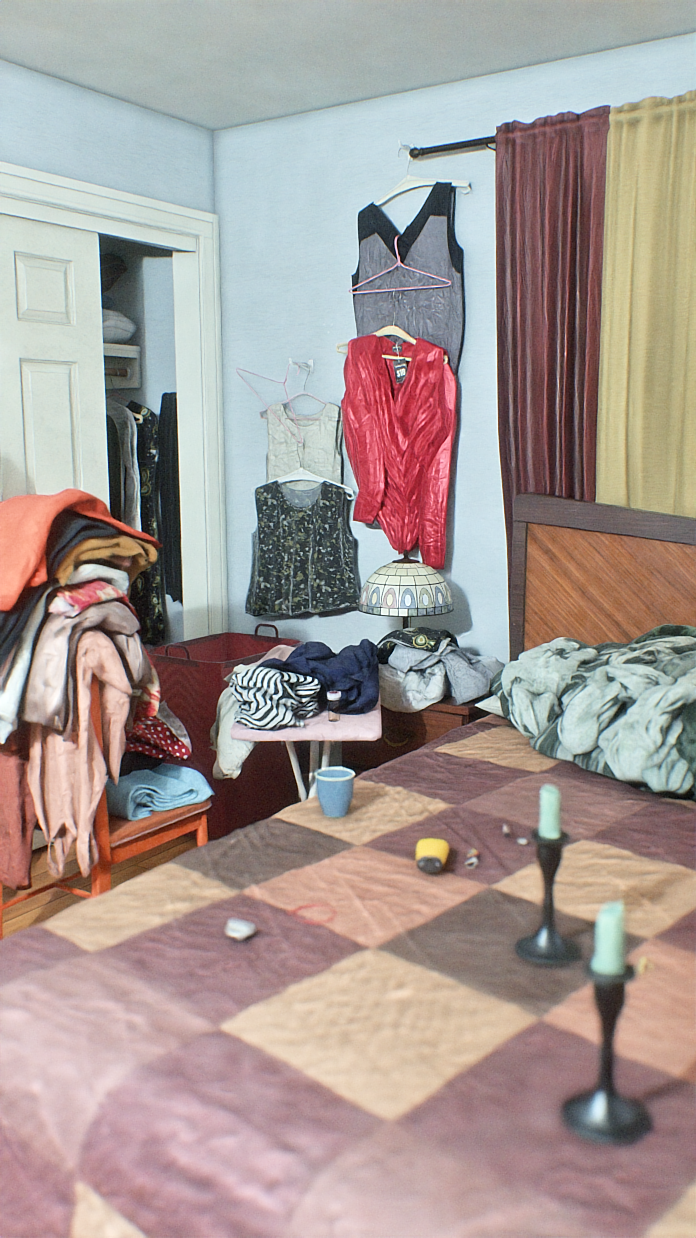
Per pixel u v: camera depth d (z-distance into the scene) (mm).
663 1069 1323
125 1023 1428
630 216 3078
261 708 2711
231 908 1771
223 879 1898
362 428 3671
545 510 3261
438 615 3755
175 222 3865
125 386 4391
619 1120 1194
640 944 1645
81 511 2426
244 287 4021
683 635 2964
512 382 3398
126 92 3546
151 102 3653
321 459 3879
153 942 1656
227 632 4095
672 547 3074
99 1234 1280
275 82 3454
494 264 3466
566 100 3268
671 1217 1069
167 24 2966
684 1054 1351
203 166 3976
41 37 3057
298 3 2827
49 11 2871
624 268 3105
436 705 3292
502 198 3320
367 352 3622
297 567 3912
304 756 4166
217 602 4227
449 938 1668
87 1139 1285
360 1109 1248
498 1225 1055
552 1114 1231
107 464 3741
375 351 3626
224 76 3394
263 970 1567
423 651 3273
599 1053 1206
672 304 3073
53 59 3234
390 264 3619
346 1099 1266
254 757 3729
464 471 3625
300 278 3880
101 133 3570
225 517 4215
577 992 1505
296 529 3906
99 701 2440
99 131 3562
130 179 3690
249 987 1522
